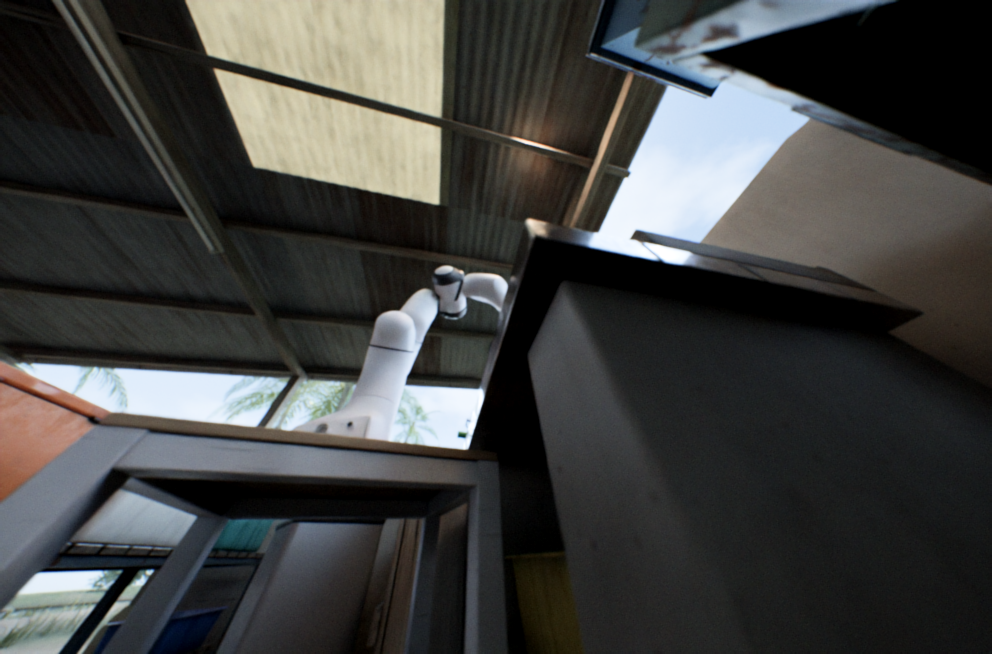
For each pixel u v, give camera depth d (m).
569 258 0.258
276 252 1.960
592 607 0.162
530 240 0.248
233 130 1.453
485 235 1.975
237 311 2.220
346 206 1.765
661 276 0.282
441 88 1.397
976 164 0.247
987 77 0.220
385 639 0.637
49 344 2.434
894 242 0.418
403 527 0.811
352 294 2.281
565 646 0.299
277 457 0.278
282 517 0.472
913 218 0.403
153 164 1.530
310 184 1.660
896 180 0.423
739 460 0.141
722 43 0.158
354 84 1.361
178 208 1.698
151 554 0.919
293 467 0.279
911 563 0.118
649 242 0.332
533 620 0.390
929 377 0.283
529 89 1.422
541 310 0.311
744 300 0.318
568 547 0.198
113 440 0.232
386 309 2.420
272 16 1.186
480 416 0.535
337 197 1.729
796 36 0.177
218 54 1.256
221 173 1.590
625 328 0.221
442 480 0.341
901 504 0.142
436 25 1.232
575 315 0.230
